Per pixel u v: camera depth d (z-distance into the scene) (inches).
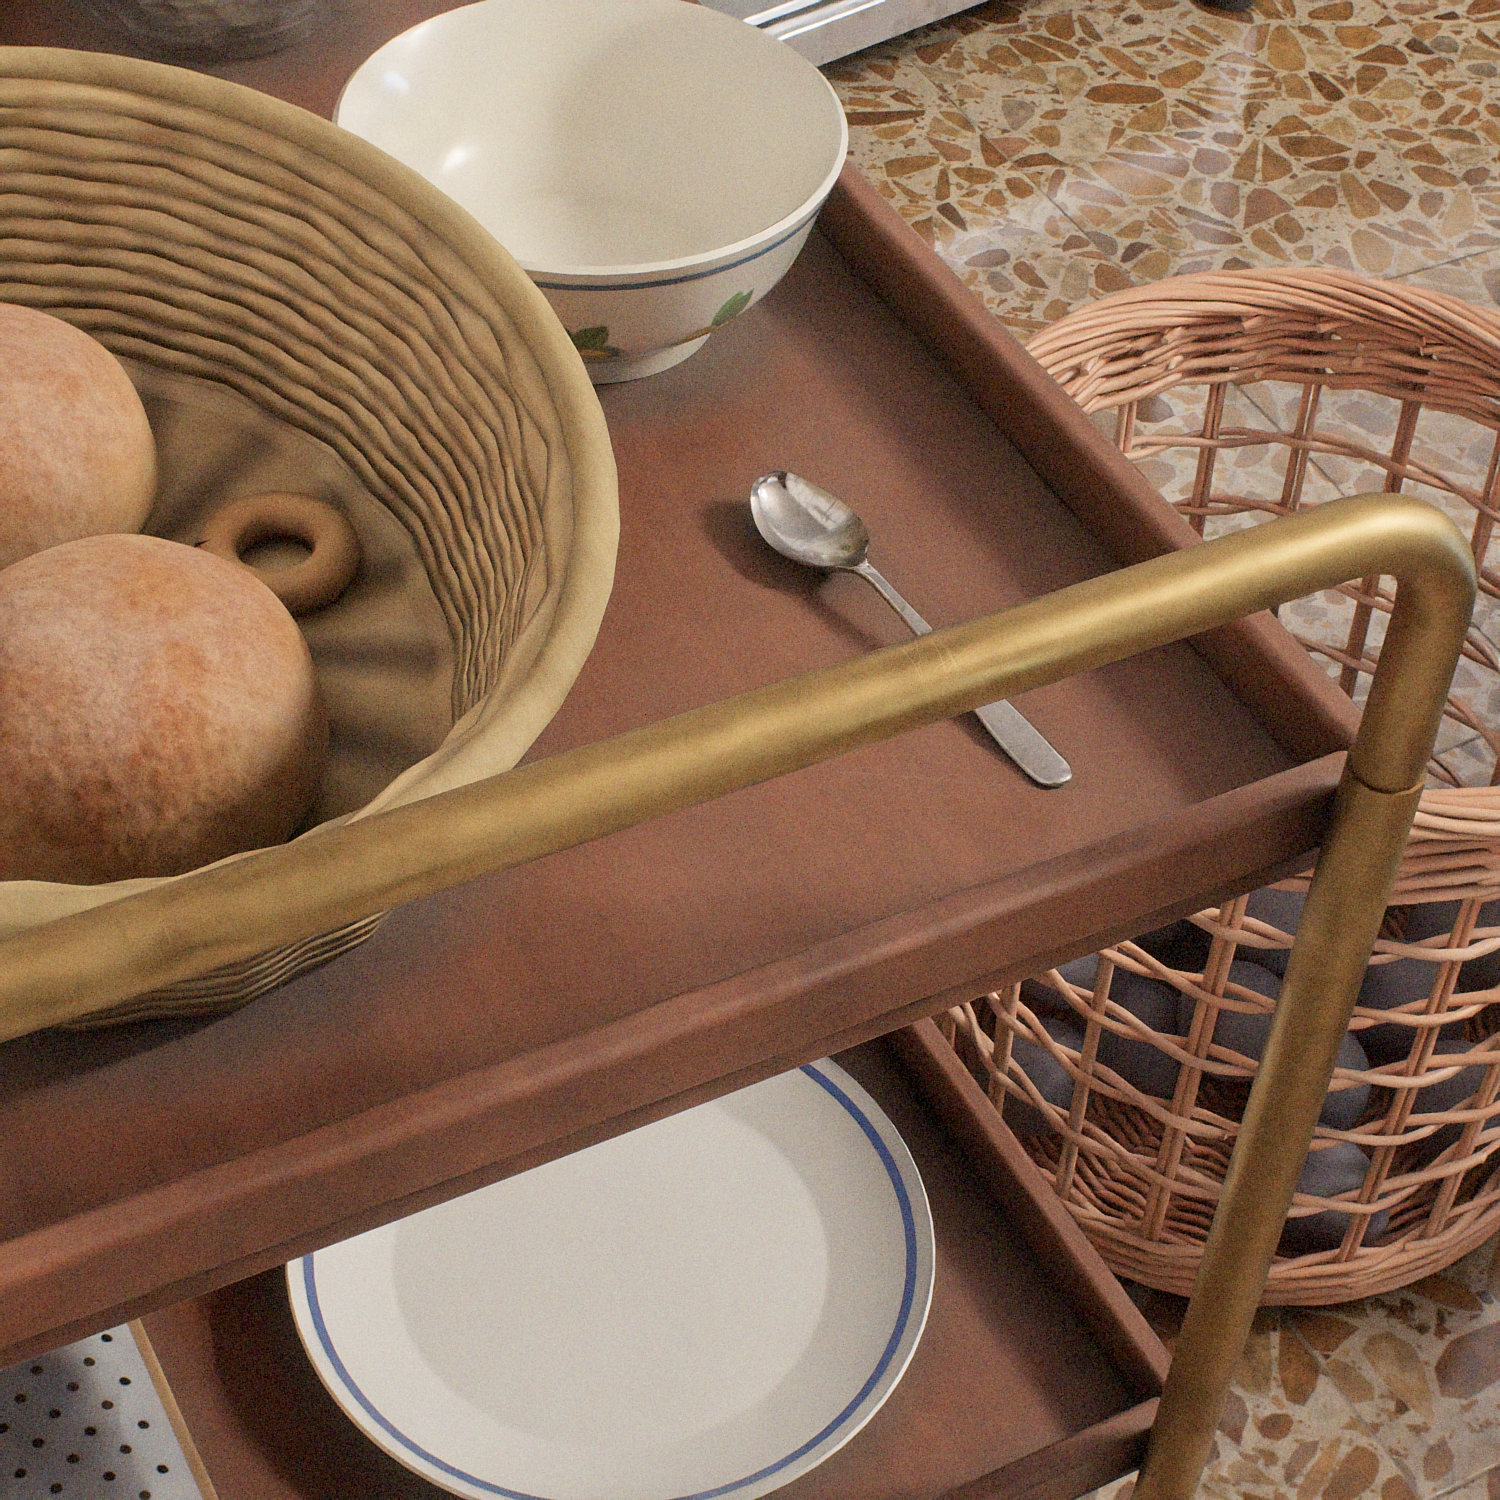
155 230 27.51
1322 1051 25.74
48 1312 20.38
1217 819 23.69
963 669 19.47
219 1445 31.87
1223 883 24.27
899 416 28.68
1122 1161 51.16
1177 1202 54.93
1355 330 52.51
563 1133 21.99
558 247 29.53
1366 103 84.59
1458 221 80.37
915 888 24.14
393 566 26.36
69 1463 28.31
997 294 76.65
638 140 30.37
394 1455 31.03
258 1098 22.22
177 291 27.63
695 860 24.24
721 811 24.67
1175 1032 55.21
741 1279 33.48
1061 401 27.59
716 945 23.58
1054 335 50.37
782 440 28.31
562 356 24.16
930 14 78.58
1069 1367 33.17
